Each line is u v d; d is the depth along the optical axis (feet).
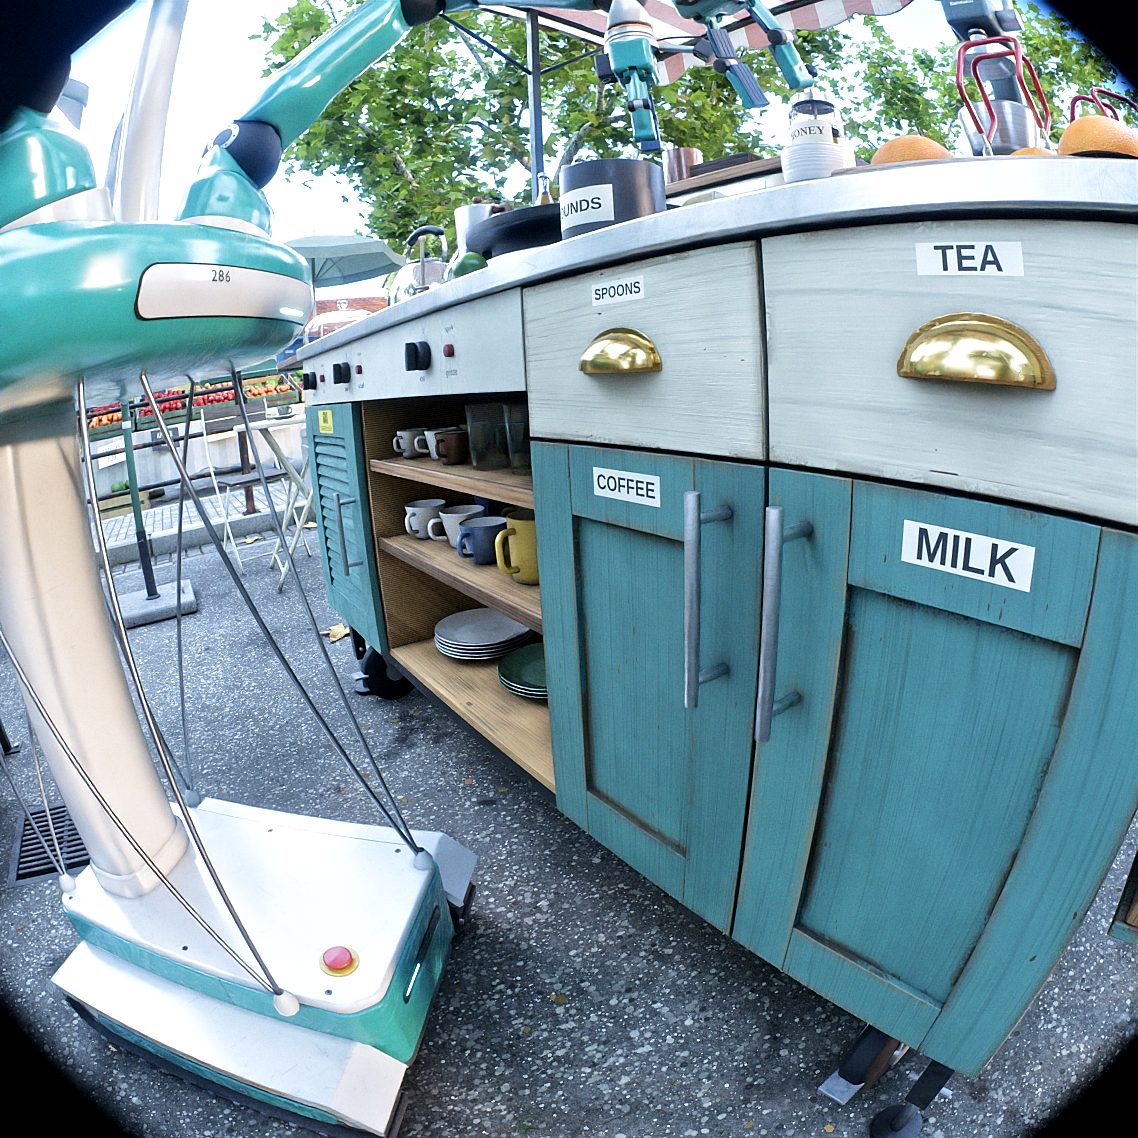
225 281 1.369
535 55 5.199
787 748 1.590
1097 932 2.158
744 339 1.441
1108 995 1.747
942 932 1.259
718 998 2.448
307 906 2.190
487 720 3.393
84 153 1.020
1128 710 0.844
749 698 1.672
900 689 1.314
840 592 1.379
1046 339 0.871
